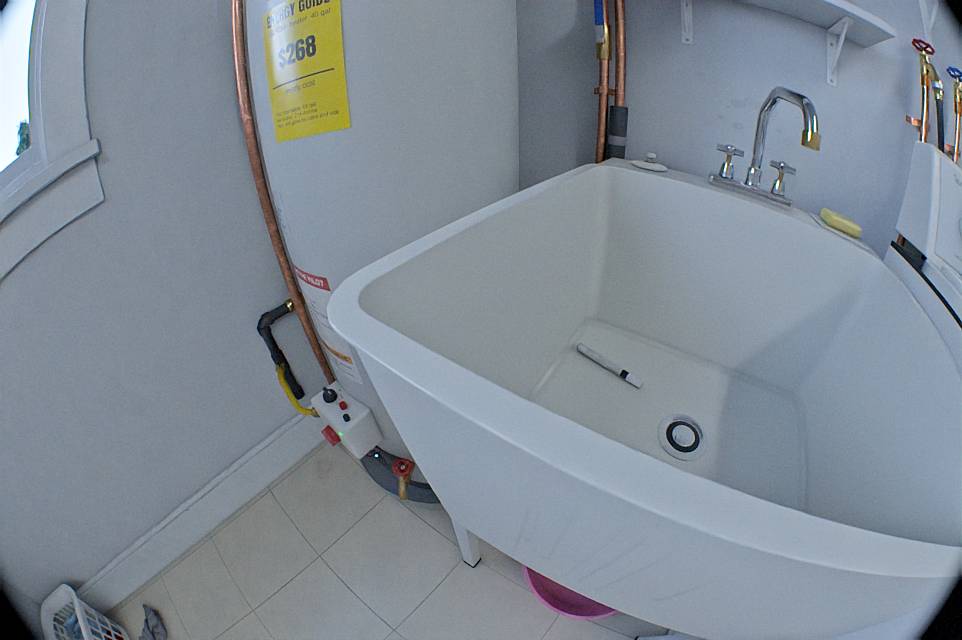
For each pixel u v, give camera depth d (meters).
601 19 0.438
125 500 0.400
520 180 0.832
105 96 0.234
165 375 0.528
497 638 0.499
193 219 0.517
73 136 0.199
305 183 0.374
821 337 0.355
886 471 0.114
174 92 0.368
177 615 0.341
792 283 0.373
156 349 0.500
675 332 0.557
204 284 0.582
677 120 0.520
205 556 0.562
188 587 0.446
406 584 0.626
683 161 0.557
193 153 0.465
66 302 0.280
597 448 0.102
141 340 0.463
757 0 0.248
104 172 0.301
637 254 0.547
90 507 0.286
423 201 0.402
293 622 0.476
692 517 0.074
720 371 0.512
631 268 0.566
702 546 0.086
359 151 0.347
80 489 0.272
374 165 0.360
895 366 0.161
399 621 0.534
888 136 0.195
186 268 0.533
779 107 0.362
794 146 0.378
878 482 0.120
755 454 0.355
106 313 0.376
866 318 0.258
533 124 0.726
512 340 0.401
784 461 0.326
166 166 0.423
